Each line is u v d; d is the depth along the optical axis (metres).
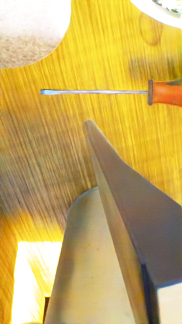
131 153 0.416
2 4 0.292
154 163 0.423
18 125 0.400
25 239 0.502
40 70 0.363
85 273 0.374
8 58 0.319
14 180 0.443
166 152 0.414
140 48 0.347
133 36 0.341
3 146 0.416
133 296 0.158
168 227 0.132
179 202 0.455
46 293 0.572
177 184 0.439
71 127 0.399
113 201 0.148
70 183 0.443
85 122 0.180
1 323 0.431
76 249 0.400
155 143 0.407
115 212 0.150
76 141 0.409
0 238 0.454
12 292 0.469
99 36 0.342
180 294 0.120
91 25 0.336
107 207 0.168
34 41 0.310
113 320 0.336
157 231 0.132
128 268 0.153
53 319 0.365
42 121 0.396
